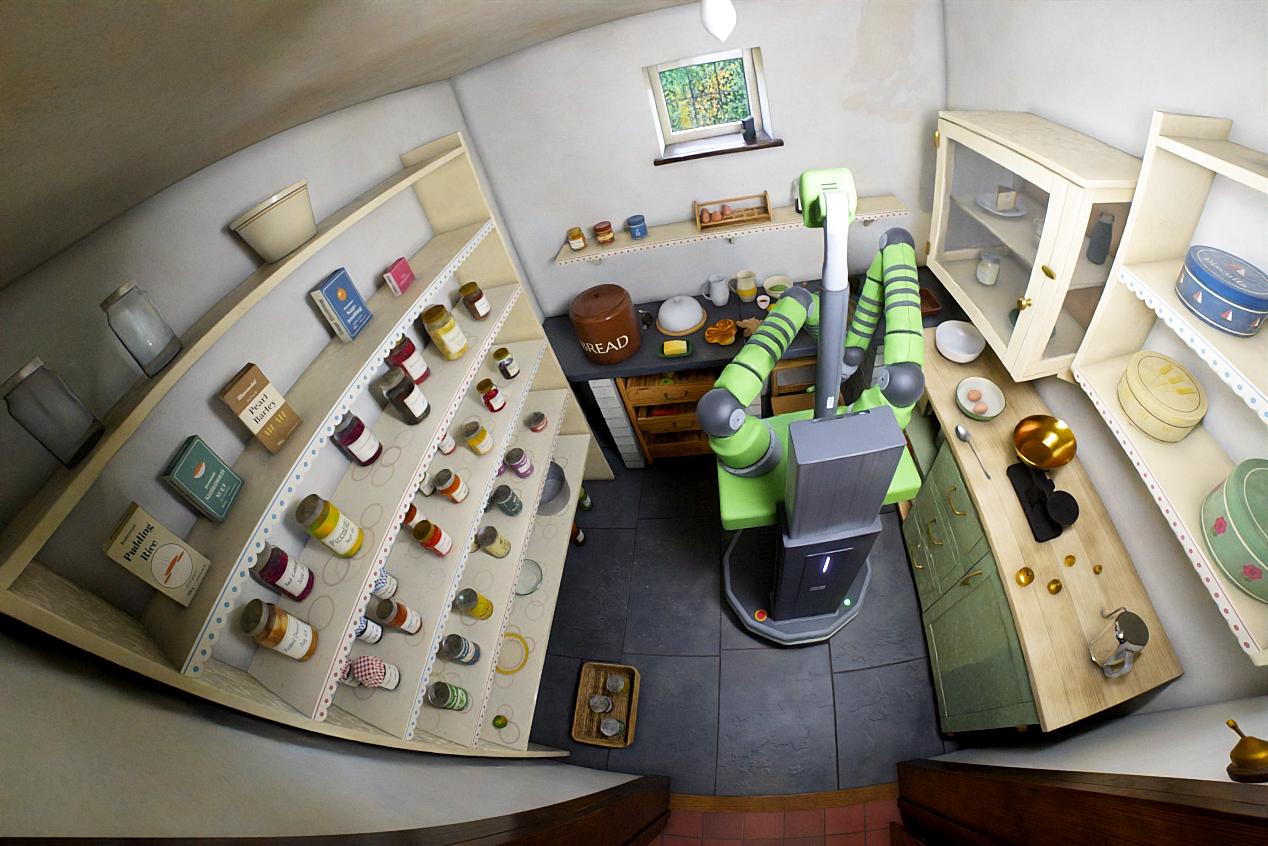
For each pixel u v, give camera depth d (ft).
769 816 2.803
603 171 5.988
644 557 6.325
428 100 4.710
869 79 4.645
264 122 1.931
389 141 4.019
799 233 6.253
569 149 5.813
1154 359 1.656
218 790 0.479
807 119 5.156
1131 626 1.280
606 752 3.898
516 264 6.909
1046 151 2.043
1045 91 2.590
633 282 7.154
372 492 2.837
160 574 1.050
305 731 1.506
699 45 4.730
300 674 1.602
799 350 5.547
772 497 3.166
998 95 3.377
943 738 2.863
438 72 4.019
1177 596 1.252
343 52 1.542
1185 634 1.077
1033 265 2.478
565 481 5.801
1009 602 2.250
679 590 5.734
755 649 4.730
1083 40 1.854
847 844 2.237
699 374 6.979
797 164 5.583
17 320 0.725
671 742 3.896
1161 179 1.243
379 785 1.206
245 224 1.982
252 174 2.359
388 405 3.737
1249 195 0.858
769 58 4.717
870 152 5.285
